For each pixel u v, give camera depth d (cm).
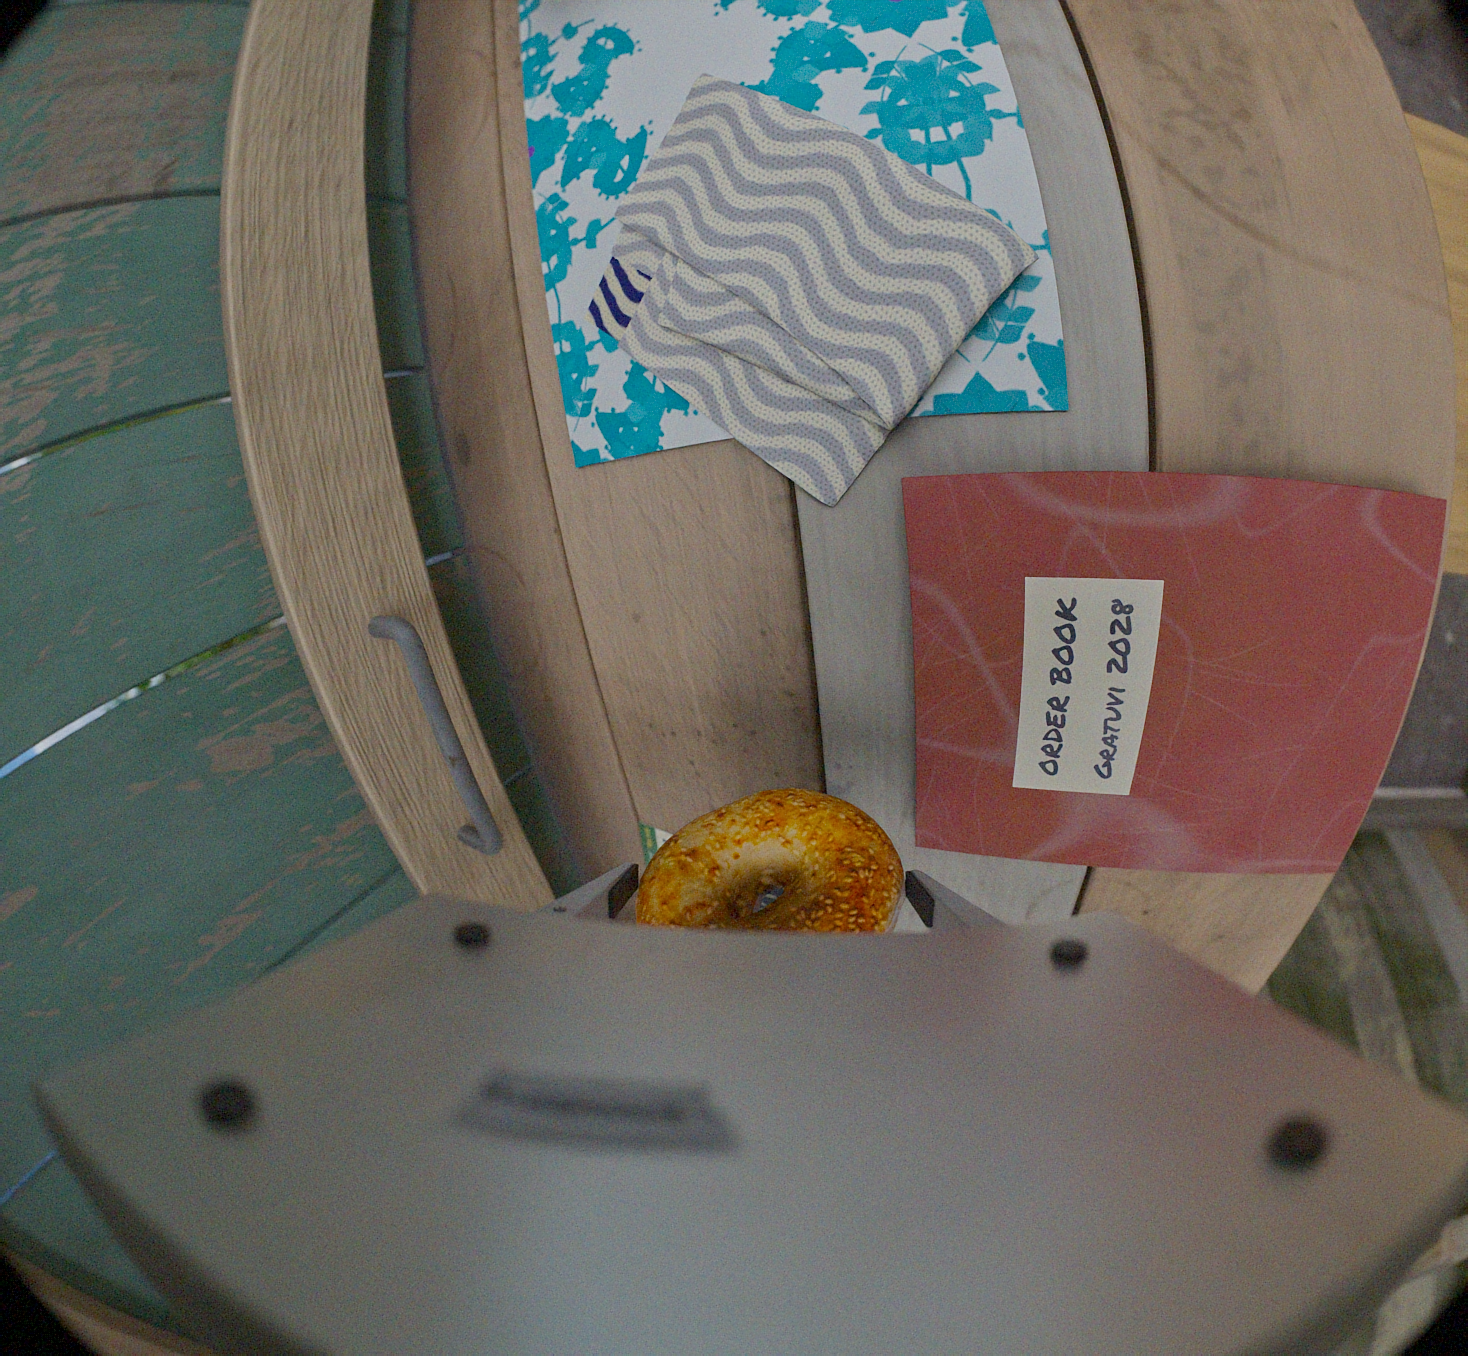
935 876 27.4
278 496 19.8
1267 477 13.2
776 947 7.6
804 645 25.5
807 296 17.6
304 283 18.1
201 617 18.1
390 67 17.5
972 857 25.8
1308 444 11.8
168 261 12.0
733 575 25.6
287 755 22.6
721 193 16.9
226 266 14.1
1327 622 12.5
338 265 19.5
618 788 37.0
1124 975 5.5
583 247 21.2
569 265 22.0
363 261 20.7
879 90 13.1
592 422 25.3
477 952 6.6
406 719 27.7
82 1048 8.1
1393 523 9.8
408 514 26.9
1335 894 57.8
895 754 25.5
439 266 25.5
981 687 20.4
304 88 12.6
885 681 24.2
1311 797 14.6
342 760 25.7
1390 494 9.6
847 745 26.6
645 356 22.3
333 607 23.3
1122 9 7.0
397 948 6.2
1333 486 10.9
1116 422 15.5
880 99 13.3
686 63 14.9
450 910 7.9
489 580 34.4
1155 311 13.0
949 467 19.1
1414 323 7.1
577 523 28.7
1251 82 6.2
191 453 16.4
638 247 20.0
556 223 21.1
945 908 13.9
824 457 20.8
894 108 13.3
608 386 24.0
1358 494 10.4
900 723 24.7
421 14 16.4
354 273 20.5
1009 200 13.5
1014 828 22.2
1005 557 18.0
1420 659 11.2
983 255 13.6
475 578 35.1
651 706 31.9
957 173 13.7
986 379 16.9
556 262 22.2
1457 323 9.7
